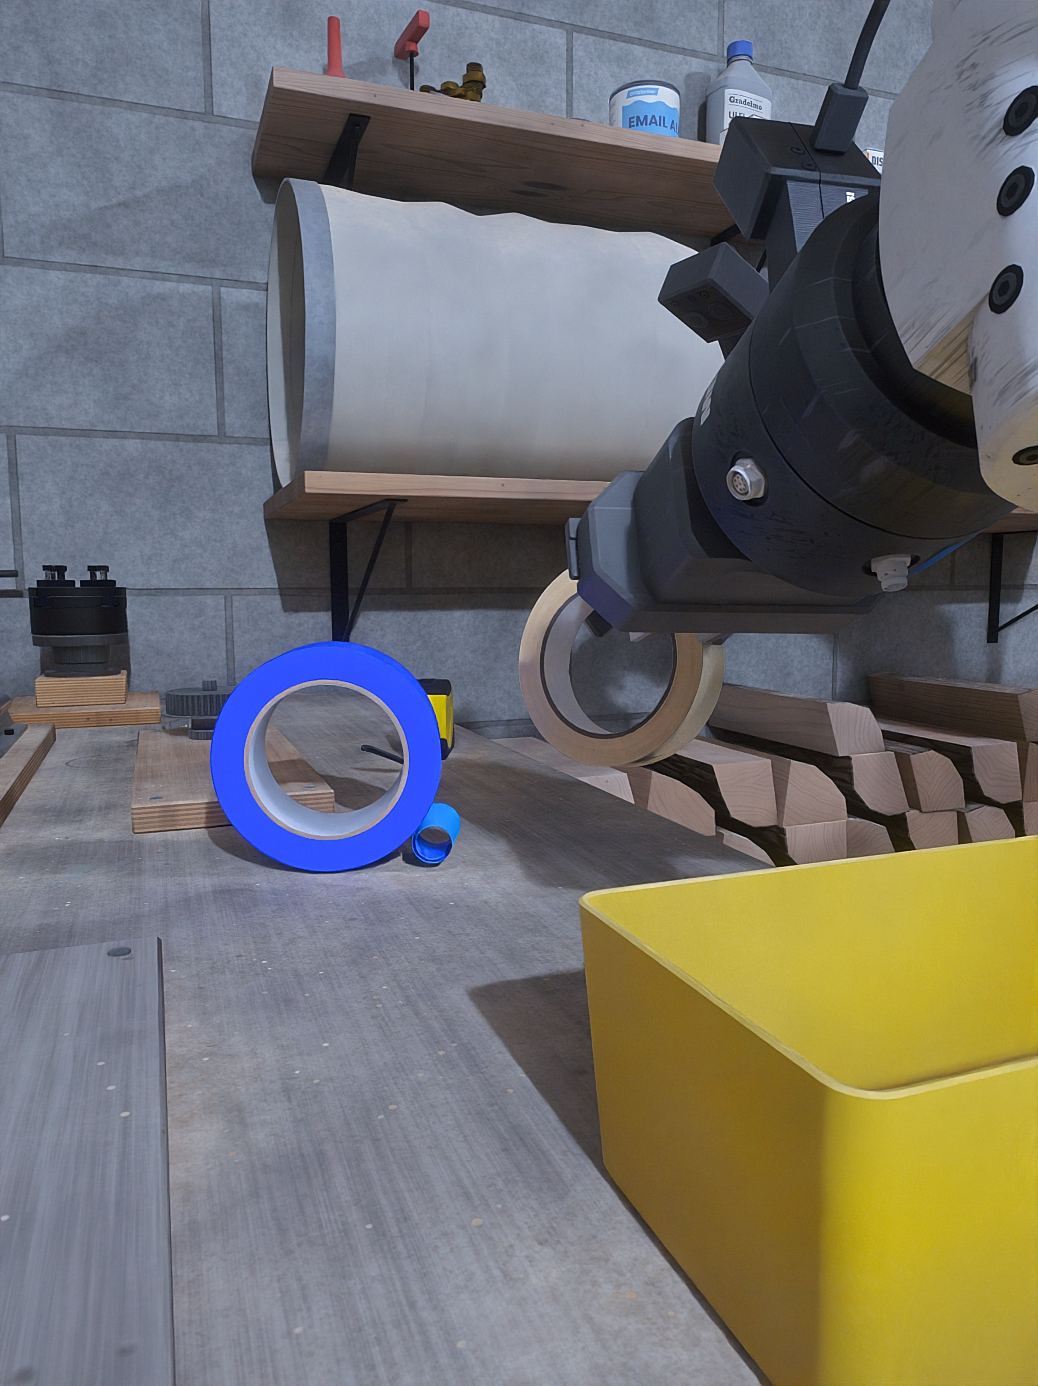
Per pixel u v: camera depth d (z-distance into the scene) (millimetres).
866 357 224
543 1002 340
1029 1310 163
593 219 1415
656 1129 206
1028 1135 155
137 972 322
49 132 1174
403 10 1303
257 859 521
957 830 1372
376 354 1005
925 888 275
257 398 1290
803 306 231
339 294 977
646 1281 203
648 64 1433
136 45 1197
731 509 279
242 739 478
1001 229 176
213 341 1264
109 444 1234
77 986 311
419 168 1240
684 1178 196
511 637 1453
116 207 1208
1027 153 172
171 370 1250
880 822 1389
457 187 1300
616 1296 199
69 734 972
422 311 1014
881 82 1576
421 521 1376
